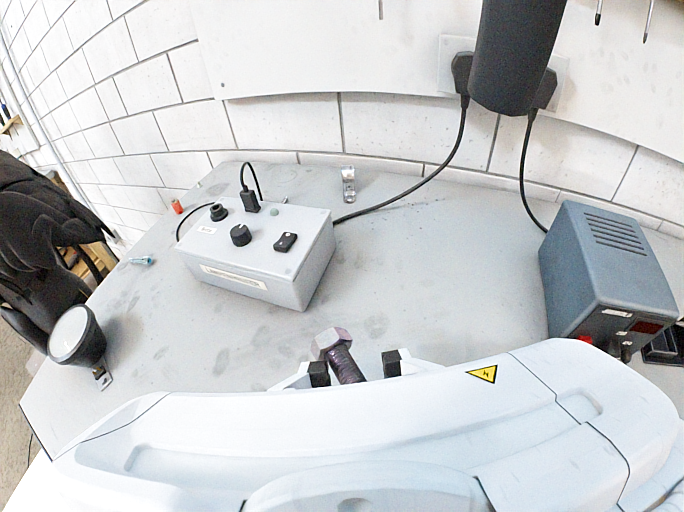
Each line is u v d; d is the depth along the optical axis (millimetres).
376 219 384
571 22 198
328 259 325
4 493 482
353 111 427
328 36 325
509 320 258
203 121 531
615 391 53
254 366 252
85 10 345
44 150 893
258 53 370
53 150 816
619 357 174
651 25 140
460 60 245
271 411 86
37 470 182
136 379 242
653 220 326
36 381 227
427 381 92
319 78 379
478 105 350
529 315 258
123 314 304
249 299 308
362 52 331
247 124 507
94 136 684
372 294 300
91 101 569
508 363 90
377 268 324
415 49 306
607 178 330
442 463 55
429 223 370
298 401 92
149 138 618
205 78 449
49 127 738
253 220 304
